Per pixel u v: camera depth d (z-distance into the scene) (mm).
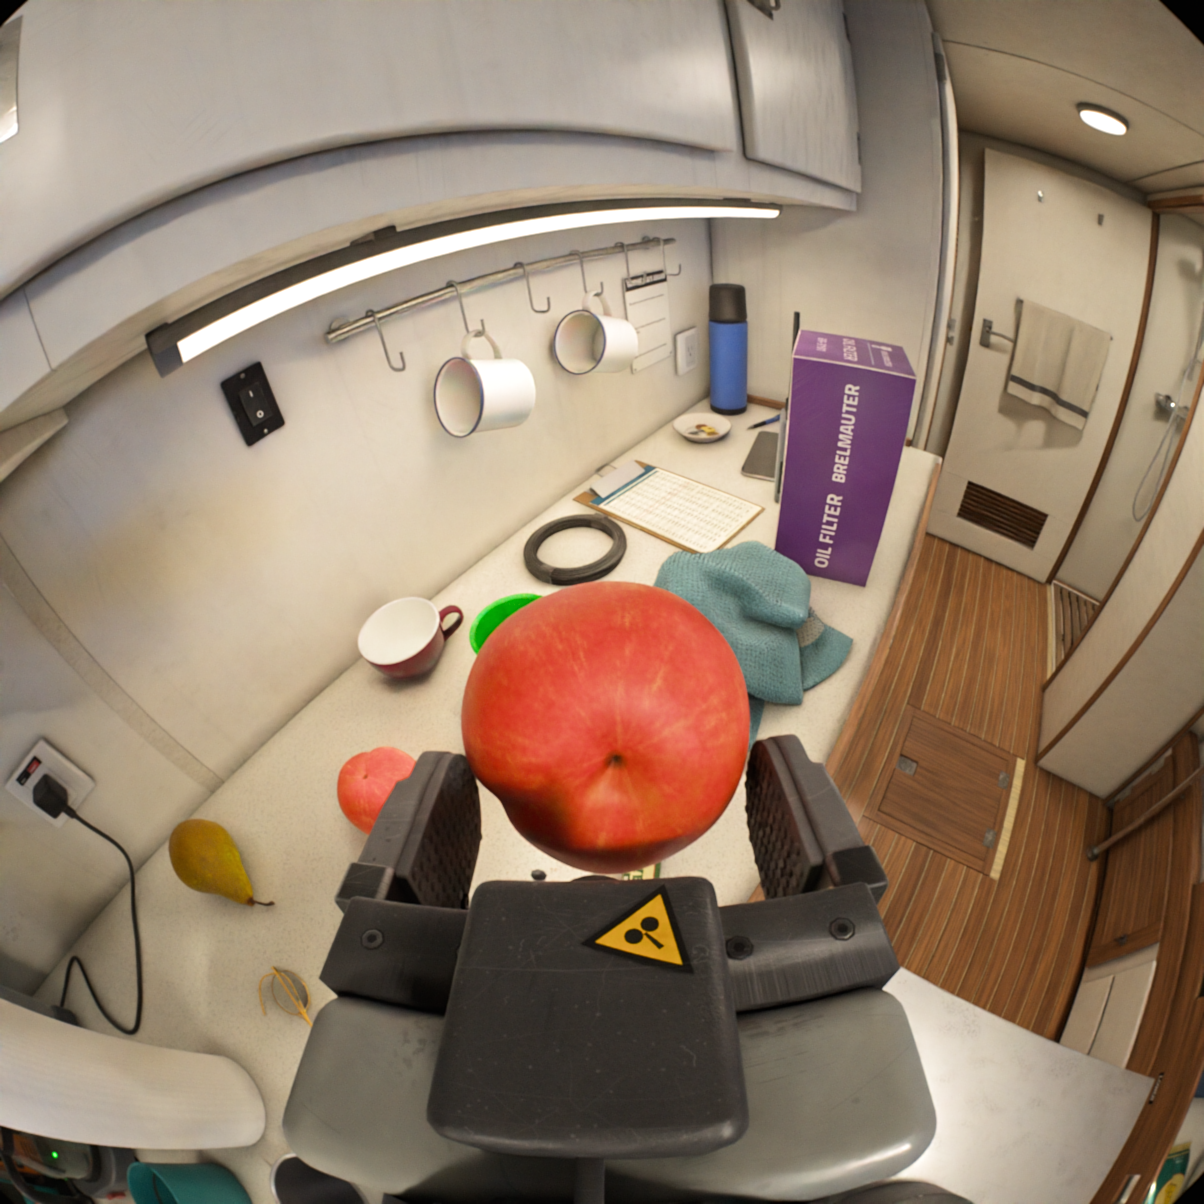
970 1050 199
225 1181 111
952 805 1105
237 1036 245
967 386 1422
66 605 261
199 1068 175
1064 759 1007
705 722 110
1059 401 1111
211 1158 133
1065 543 1459
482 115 130
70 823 282
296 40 60
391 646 562
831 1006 50
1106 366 930
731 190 312
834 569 552
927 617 1607
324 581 497
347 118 96
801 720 439
